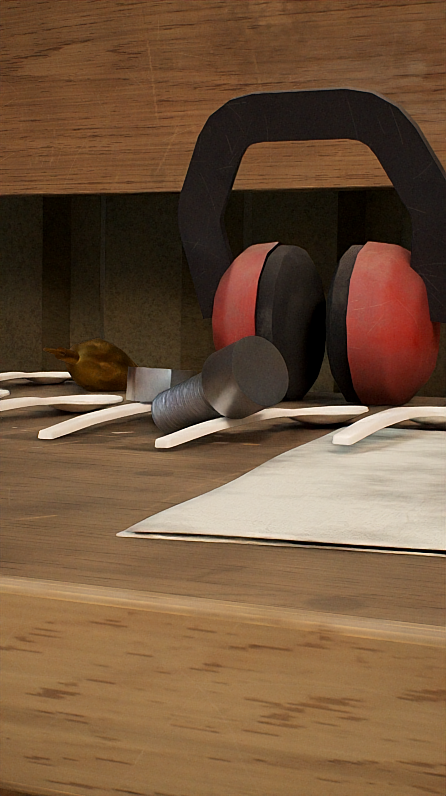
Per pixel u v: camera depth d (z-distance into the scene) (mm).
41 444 513
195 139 915
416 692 226
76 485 397
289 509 341
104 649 251
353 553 294
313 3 874
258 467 431
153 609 246
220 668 241
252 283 744
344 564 281
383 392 735
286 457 462
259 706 239
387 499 362
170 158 924
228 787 242
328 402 783
